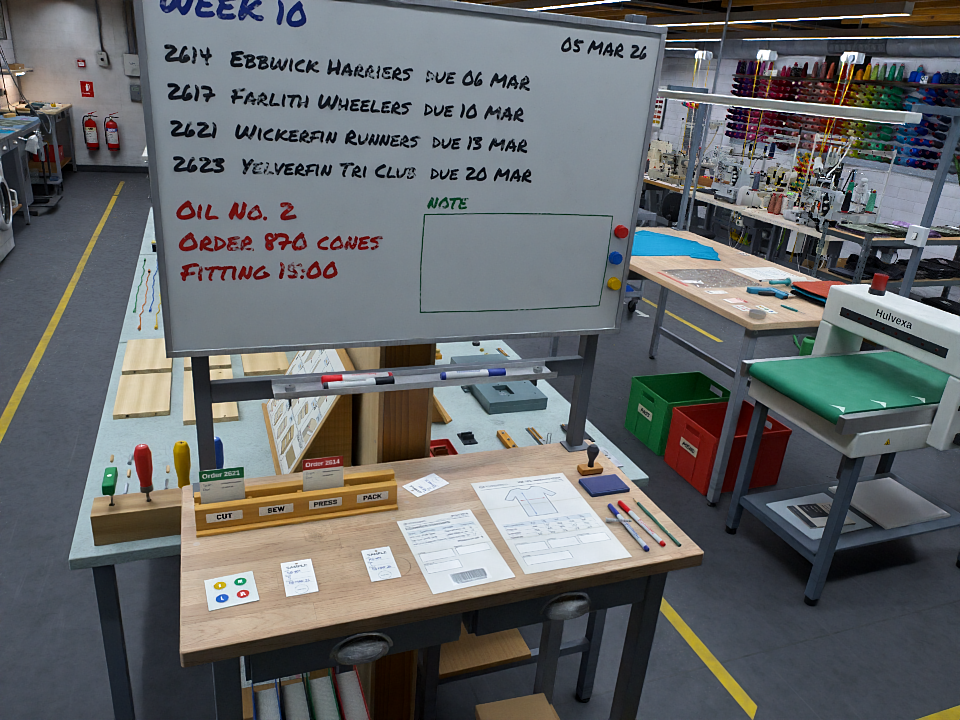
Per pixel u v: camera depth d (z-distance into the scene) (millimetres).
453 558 1251
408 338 1395
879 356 2921
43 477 3045
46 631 2260
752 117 9287
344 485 1351
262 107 1149
